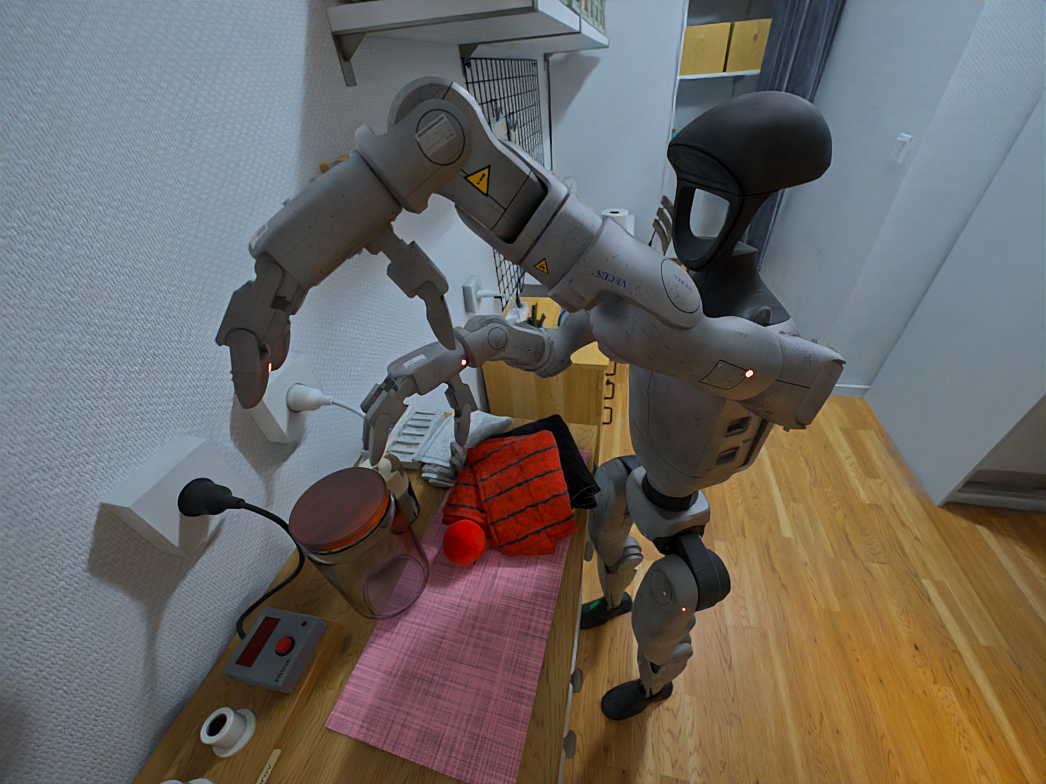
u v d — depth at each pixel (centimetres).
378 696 41.8
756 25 264.3
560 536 51.4
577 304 26.8
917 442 158.3
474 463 57.6
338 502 40.2
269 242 20.9
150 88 36.3
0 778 30.1
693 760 98.4
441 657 44.3
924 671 108.7
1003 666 108.1
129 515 35.6
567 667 42.9
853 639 115.9
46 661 32.3
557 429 61.5
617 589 111.7
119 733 37.8
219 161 43.1
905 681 107.3
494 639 45.4
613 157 212.9
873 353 181.6
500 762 37.1
